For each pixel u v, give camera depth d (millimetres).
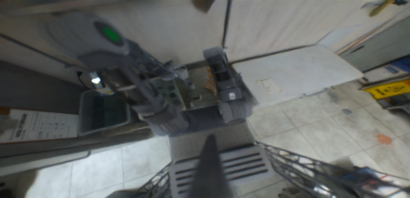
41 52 580
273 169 450
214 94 943
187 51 886
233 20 729
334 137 1564
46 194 1304
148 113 308
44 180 1367
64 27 174
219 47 471
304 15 861
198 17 645
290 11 787
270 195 1280
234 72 1128
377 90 1780
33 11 314
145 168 1415
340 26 1151
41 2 312
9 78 541
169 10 568
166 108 337
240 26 792
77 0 317
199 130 542
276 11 754
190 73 1084
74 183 1350
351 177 1233
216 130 577
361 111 1737
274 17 799
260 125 1652
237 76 851
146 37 675
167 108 336
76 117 735
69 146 647
